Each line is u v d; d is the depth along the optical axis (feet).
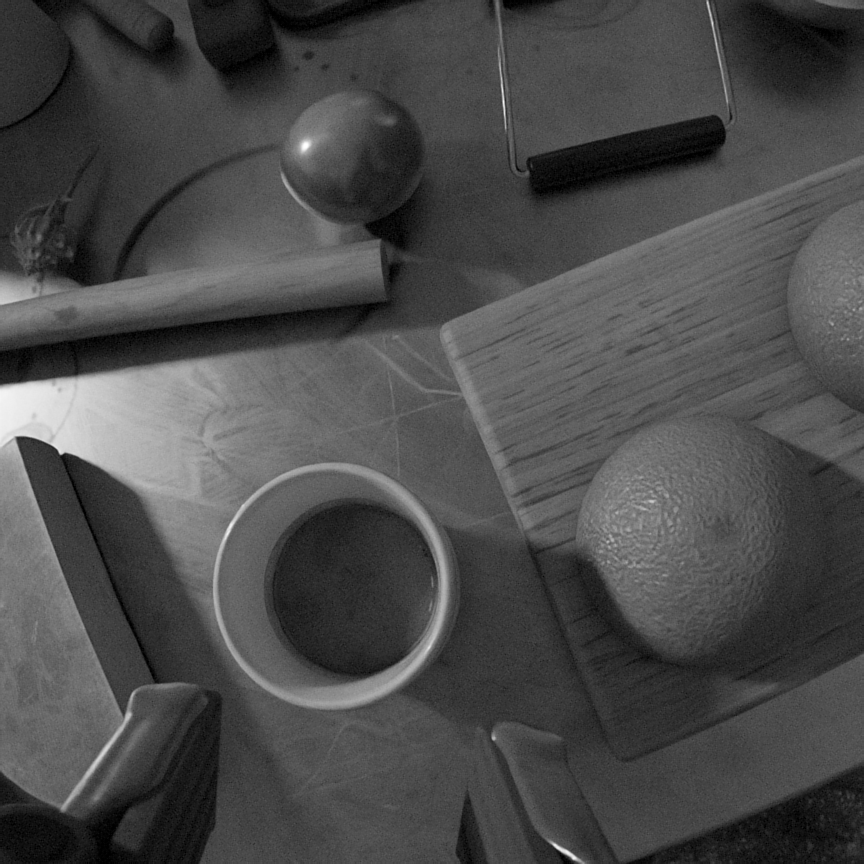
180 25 1.072
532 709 0.817
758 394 0.793
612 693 0.753
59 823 0.236
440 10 1.012
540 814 0.303
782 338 0.801
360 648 0.745
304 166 0.832
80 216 1.022
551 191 0.933
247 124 1.013
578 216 0.922
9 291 1.015
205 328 0.958
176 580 0.898
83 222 1.019
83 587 0.838
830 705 0.772
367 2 1.017
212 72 1.042
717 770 0.776
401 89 0.992
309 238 0.963
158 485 0.925
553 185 0.935
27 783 0.775
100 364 0.969
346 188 0.833
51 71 1.056
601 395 0.815
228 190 0.995
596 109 0.949
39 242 0.926
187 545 0.904
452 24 1.004
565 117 0.952
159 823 0.266
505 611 0.842
